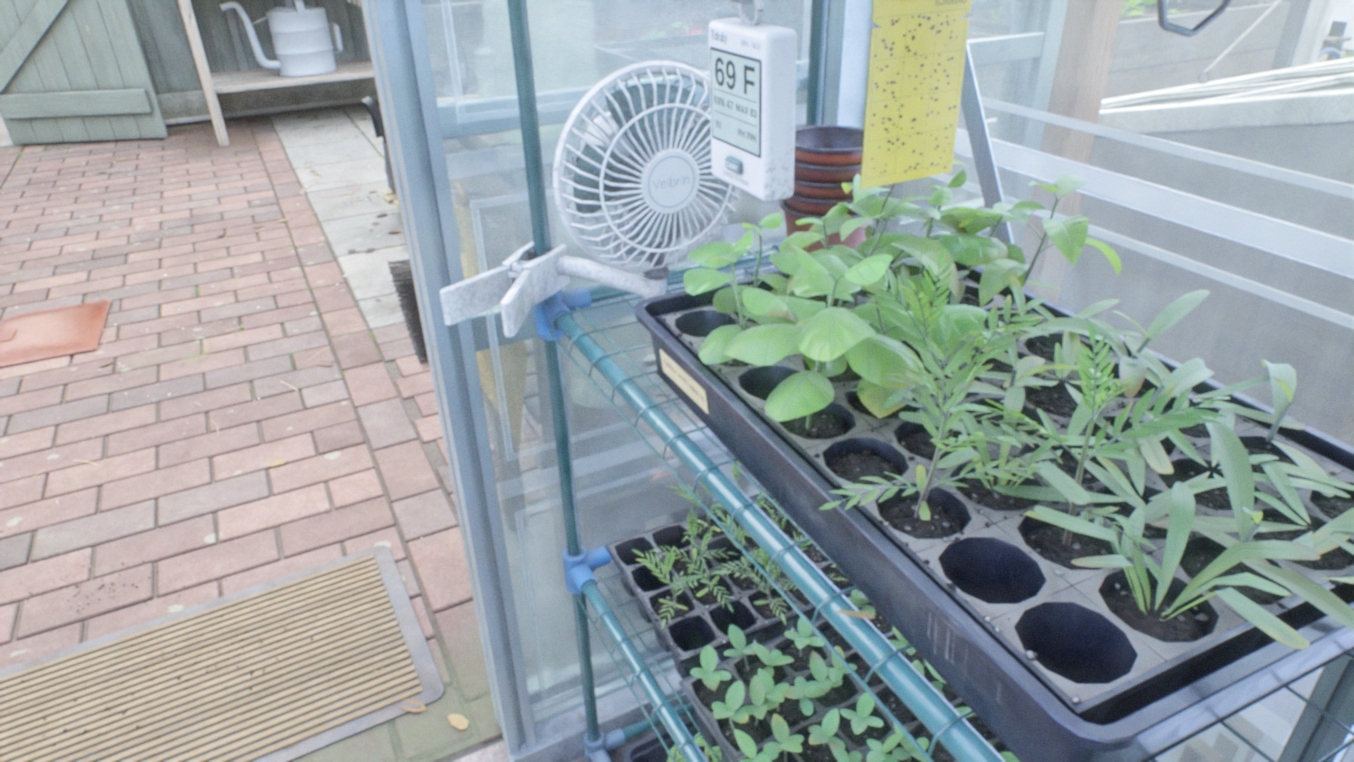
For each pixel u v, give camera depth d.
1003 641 0.366
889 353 0.471
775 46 0.430
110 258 2.907
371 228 3.106
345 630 1.400
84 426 1.974
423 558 1.554
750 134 0.463
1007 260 0.598
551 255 0.787
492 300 0.770
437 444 1.879
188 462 1.843
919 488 0.434
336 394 2.073
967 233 0.635
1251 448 0.494
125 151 4.152
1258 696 0.395
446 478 1.765
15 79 4.132
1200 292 0.547
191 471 1.806
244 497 1.725
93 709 1.270
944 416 0.401
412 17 0.702
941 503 0.461
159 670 1.336
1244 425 0.505
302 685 1.300
